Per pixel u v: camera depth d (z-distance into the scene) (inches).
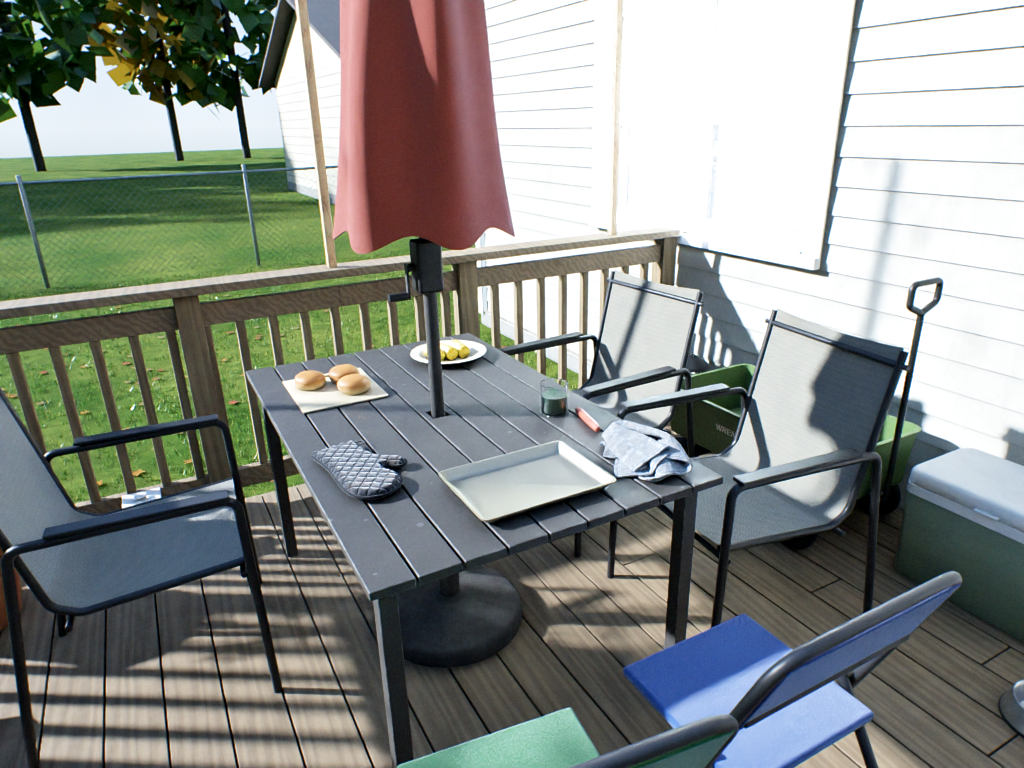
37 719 75.22
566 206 179.64
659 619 87.83
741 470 91.33
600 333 118.00
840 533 78.45
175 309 101.18
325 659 82.67
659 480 62.84
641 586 94.09
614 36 122.94
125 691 78.68
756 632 59.57
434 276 72.48
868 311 109.79
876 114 102.34
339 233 69.57
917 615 44.88
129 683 79.80
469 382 88.31
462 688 78.04
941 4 91.73
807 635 84.49
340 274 110.06
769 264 125.26
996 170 89.89
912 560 93.21
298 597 93.66
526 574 97.16
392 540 55.62
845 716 51.11
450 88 60.51
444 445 71.27
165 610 91.79
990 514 82.73
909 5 95.36
